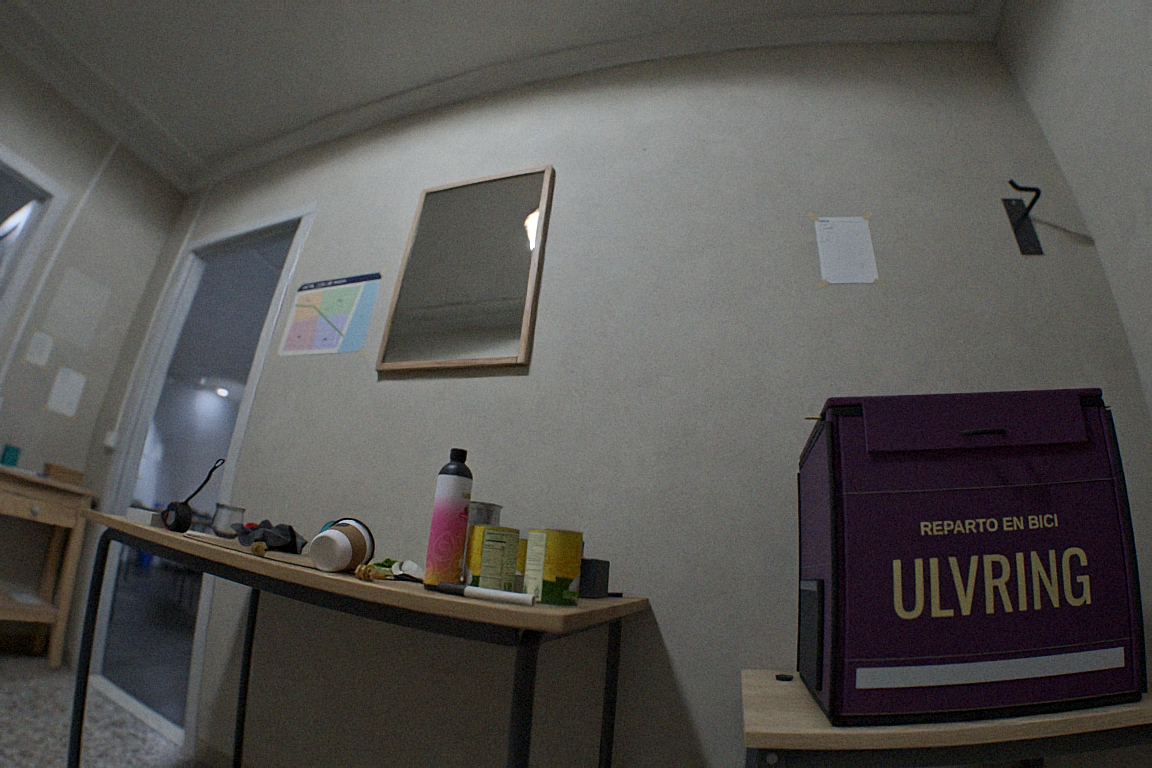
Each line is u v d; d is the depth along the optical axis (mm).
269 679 1247
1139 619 440
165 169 2311
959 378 1044
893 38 1451
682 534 1110
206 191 2410
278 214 2023
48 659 1439
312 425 1526
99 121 1900
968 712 483
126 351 2106
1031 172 1154
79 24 1441
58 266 1793
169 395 5967
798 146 1400
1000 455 581
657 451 1196
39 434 1706
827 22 1501
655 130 1572
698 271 1338
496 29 1691
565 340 1374
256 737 1188
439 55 1803
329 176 2019
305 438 1516
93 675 1532
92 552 1670
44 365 1740
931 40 1416
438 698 1112
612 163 1566
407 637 1191
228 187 2325
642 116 1613
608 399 1278
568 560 661
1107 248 980
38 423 1704
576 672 1058
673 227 1411
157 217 2313
